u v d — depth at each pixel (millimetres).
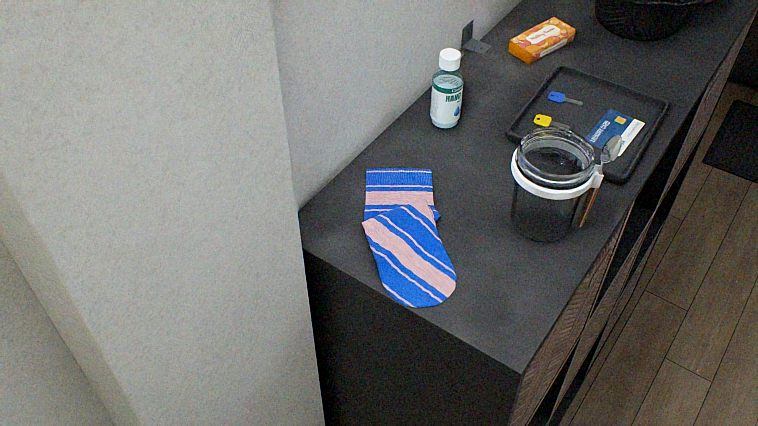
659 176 1272
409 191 918
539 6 1220
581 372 1781
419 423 973
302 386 991
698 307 1978
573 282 823
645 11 1085
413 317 802
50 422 701
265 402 910
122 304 587
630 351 1883
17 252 548
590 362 1735
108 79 474
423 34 1011
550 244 862
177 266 628
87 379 720
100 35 453
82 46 446
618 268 1236
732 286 2026
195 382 741
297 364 943
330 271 852
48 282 549
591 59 1117
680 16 1117
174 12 497
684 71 1095
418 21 981
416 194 914
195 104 556
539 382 945
